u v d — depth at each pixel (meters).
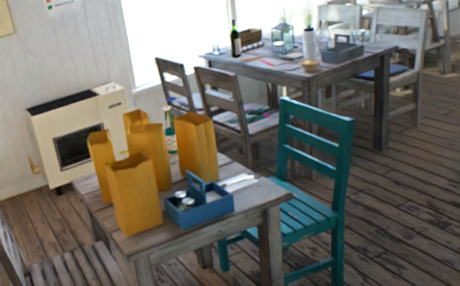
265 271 1.850
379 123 3.067
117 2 3.631
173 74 3.405
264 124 2.944
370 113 3.647
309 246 2.444
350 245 2.373
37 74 3.614
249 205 1.669
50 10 3.490
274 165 3.305
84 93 3.653
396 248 2.266
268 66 3.088
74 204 3.488
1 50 3.483
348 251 2.337
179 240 1.606
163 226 1.678
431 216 2.405
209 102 3.116
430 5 3.858
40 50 3.563
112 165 1.662
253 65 3.187
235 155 3.586
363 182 2.848
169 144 2.196
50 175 3.570
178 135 1.915
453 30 4.684
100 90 3.610
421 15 3.044
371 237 2.385
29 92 3.639
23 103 3.656
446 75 3.974
